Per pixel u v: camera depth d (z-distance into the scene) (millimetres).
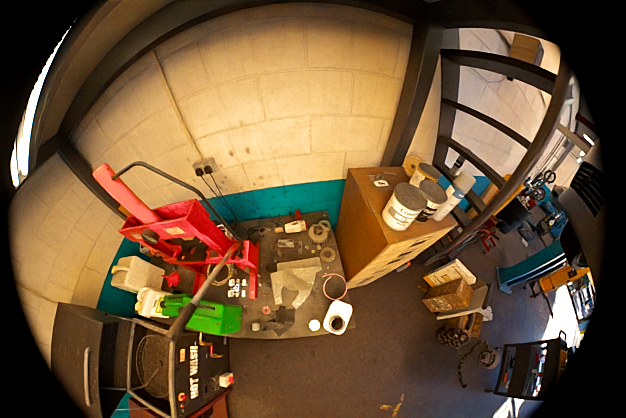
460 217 701
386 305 1280
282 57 369
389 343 1004
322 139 709
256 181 875
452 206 348
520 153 687
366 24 258
